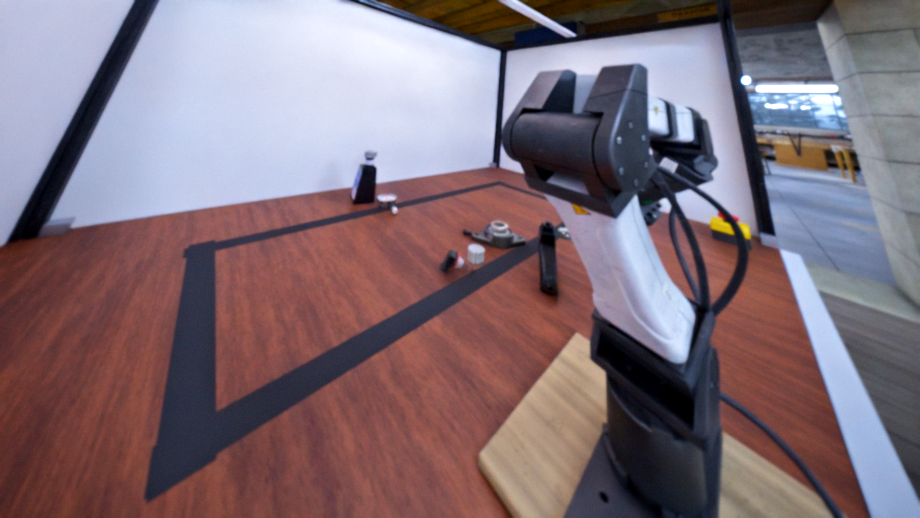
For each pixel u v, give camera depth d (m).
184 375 0.259
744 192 0.741
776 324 0.388
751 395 0.281
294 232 0.546
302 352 0.291
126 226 0.520
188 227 0.534
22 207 0.450
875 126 1.471
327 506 0.183
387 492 0.191
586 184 0.172
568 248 0.566
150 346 0.285
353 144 0.883
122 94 0.563
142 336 0.296
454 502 0.189
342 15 0.914
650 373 0.227
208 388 0.249
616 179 0.153
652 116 0.260
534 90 0.246
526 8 0.948
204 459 0.201
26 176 0.428
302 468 0.200
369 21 0.982
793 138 6.915
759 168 0.716
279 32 0.777
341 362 0.283
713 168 0.351
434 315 0.357
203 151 0.636
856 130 1.699
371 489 0.192
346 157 0.863
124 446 0.205
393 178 0.967
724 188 0.771
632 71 0.195
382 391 0.258
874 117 1.480
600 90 0.196
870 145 1.559
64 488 0.182
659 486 0.182
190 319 0.322
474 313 0.366
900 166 1.387
